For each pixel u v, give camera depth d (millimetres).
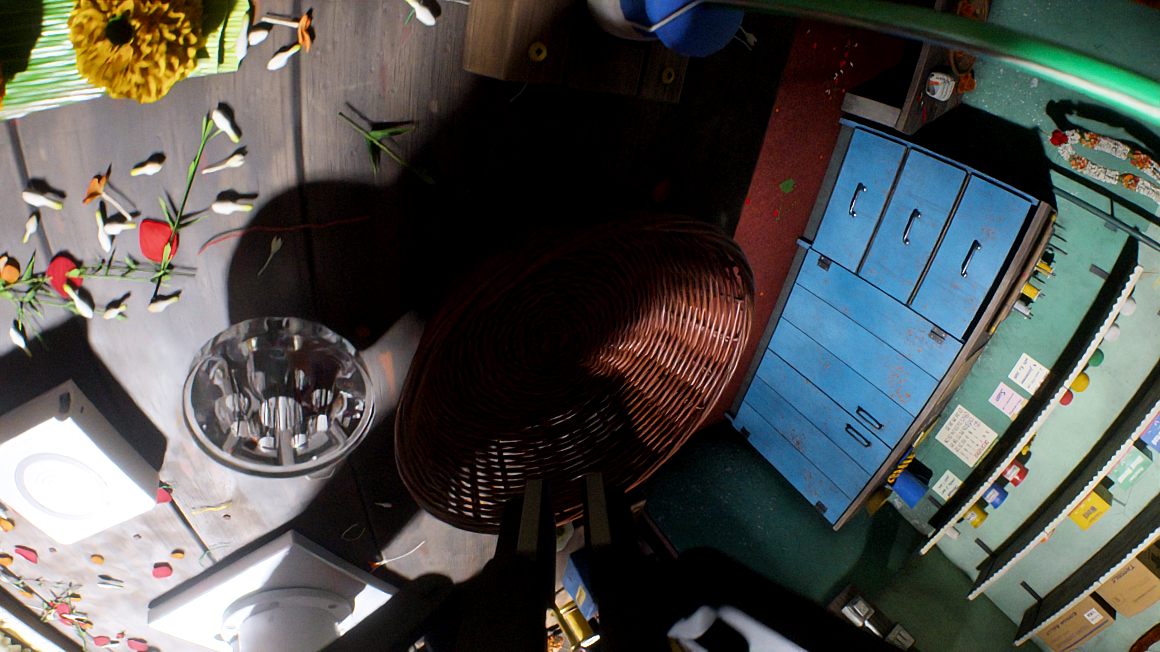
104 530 200
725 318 332
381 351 264
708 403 363
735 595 83
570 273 302
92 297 149
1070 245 1179
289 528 296
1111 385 1097
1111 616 927
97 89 109
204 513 245
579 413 389
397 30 174
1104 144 884
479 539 438
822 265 1660
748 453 2145
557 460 365
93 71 89
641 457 378
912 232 1334
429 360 192
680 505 1819
